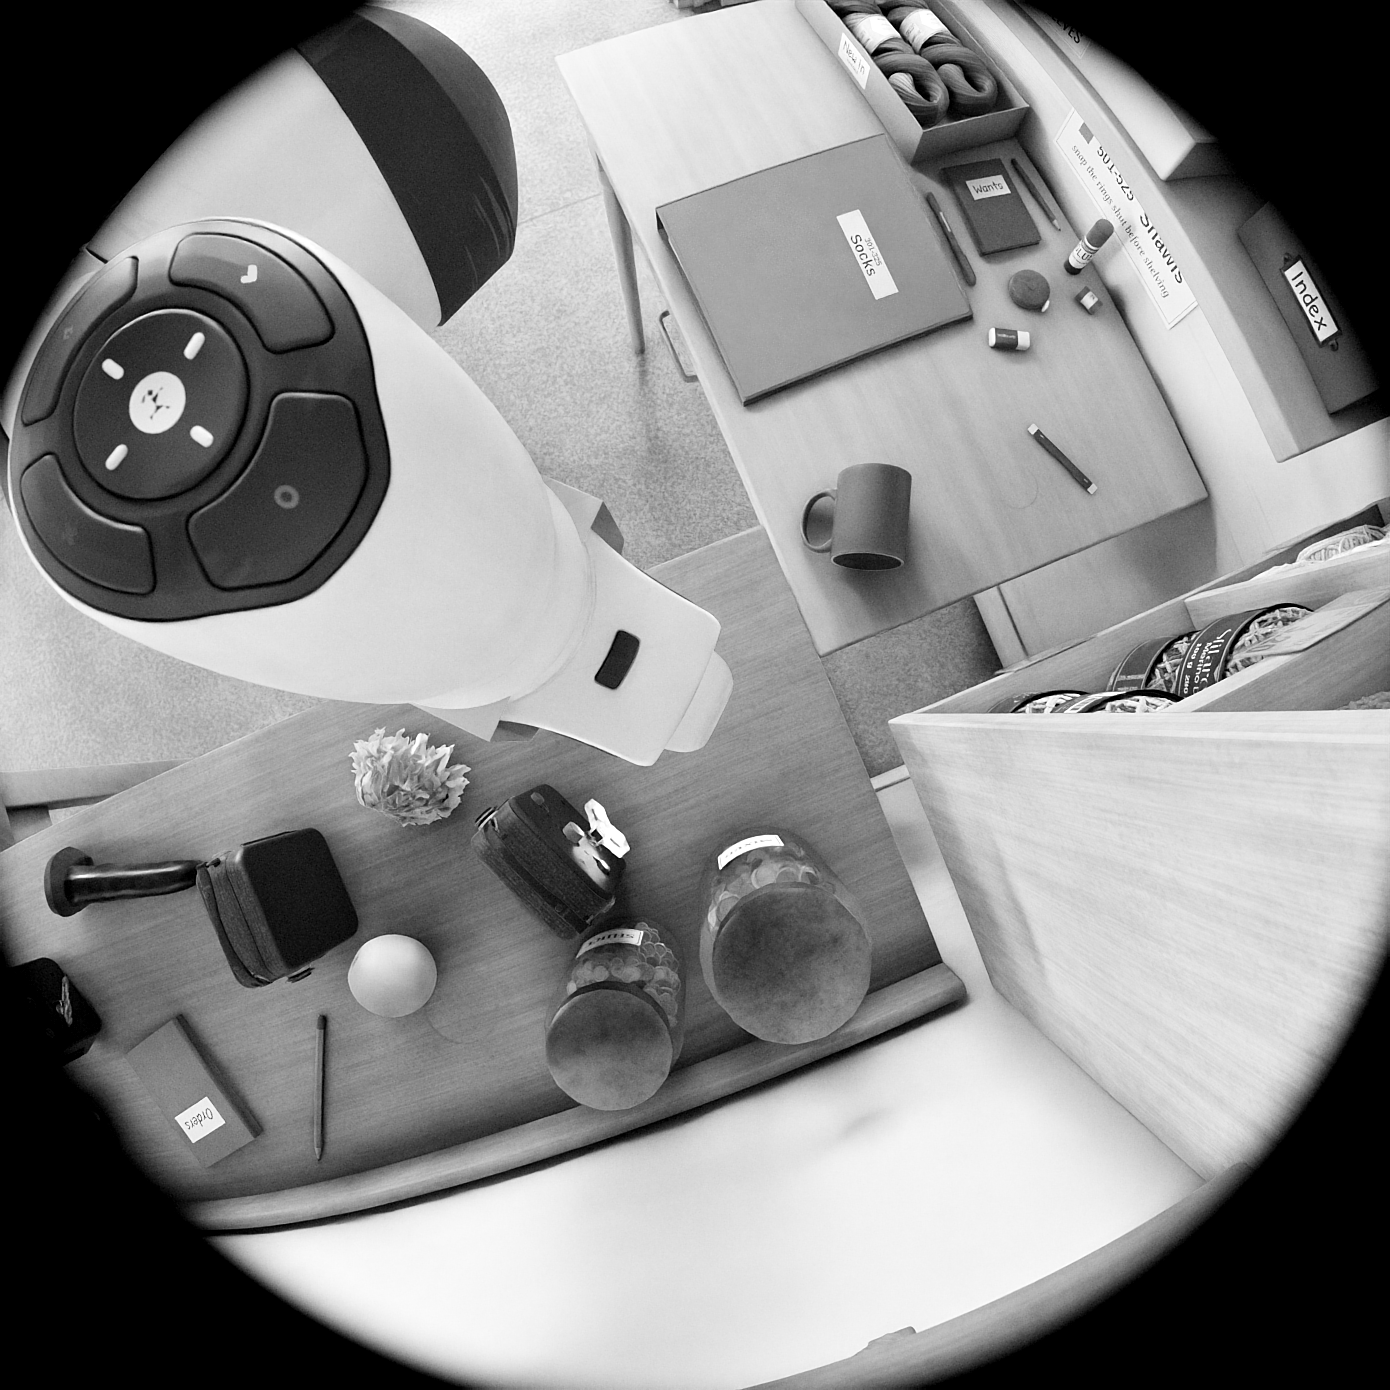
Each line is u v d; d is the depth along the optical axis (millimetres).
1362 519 508
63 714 1506
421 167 151
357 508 101
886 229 749
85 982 538
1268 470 664
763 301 747
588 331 1555
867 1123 409
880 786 1369
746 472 757
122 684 1510
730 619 555
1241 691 211
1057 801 290
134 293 88
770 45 794
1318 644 212
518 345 1554
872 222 748
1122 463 756
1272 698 211
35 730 1504
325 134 136
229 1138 521
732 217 740
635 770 548
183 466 90
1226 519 753
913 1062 455
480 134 157
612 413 1542
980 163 772
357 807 548
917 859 876
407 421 103
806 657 553
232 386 91
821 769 548
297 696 1506
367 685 136
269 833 546
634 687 235
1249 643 352
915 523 752
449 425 113
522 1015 537
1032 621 1316
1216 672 363
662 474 1533
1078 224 775
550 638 203
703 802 546
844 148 741
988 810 378
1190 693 383
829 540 723
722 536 1523
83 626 1520
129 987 538
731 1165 419
